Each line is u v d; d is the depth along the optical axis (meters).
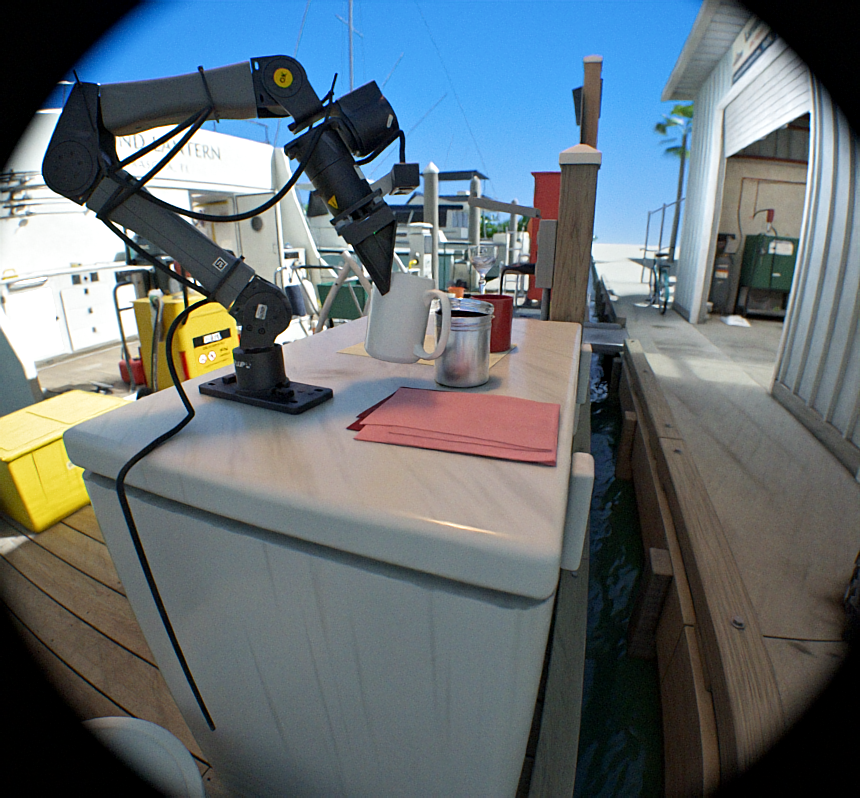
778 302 6.103
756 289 5.989
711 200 5.183
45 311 3.548
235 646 0.470
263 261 6.430
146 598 0.512
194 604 0.469
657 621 1.464
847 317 2.123
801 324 2.688
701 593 1.137
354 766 0.483
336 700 0.437
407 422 0.469
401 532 0.325
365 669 0.398
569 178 0.994
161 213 0.440
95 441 0.441
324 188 0.504
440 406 0.513
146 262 2.856
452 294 7.135
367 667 0.396
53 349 3.670
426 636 0.353
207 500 0.392
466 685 0.359
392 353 0.563
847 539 1.457
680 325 5.584
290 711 0.482
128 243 0.426
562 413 0.518
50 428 1.561
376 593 0.355
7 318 3.199
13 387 3.074
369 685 0.406
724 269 6.132
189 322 2.295
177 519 0.421
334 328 1.002
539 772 0.757
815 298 2.472
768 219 5.807
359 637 0.384
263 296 0.504
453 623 0.338
